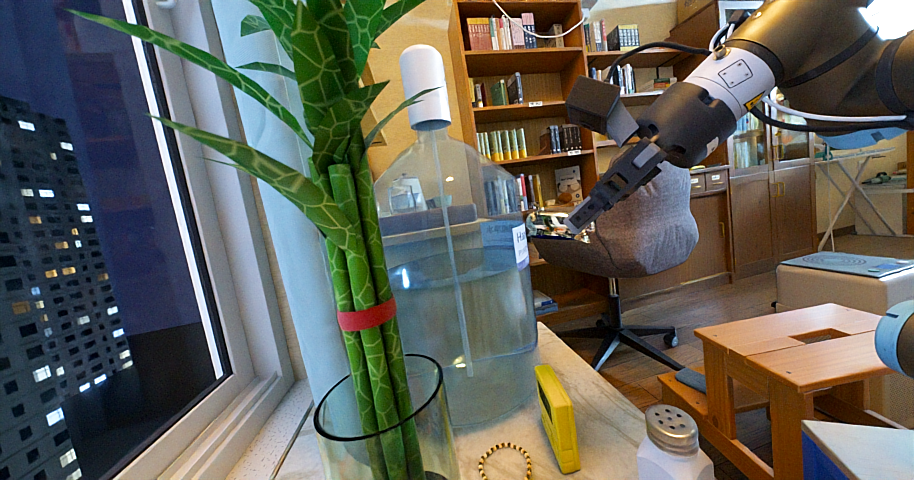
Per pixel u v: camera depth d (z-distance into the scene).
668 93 0.267
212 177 0.497
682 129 0.251
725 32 0.281
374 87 0.135
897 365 0.315
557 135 1.783
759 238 2.053
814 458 0.390
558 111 1.885
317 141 0.152
